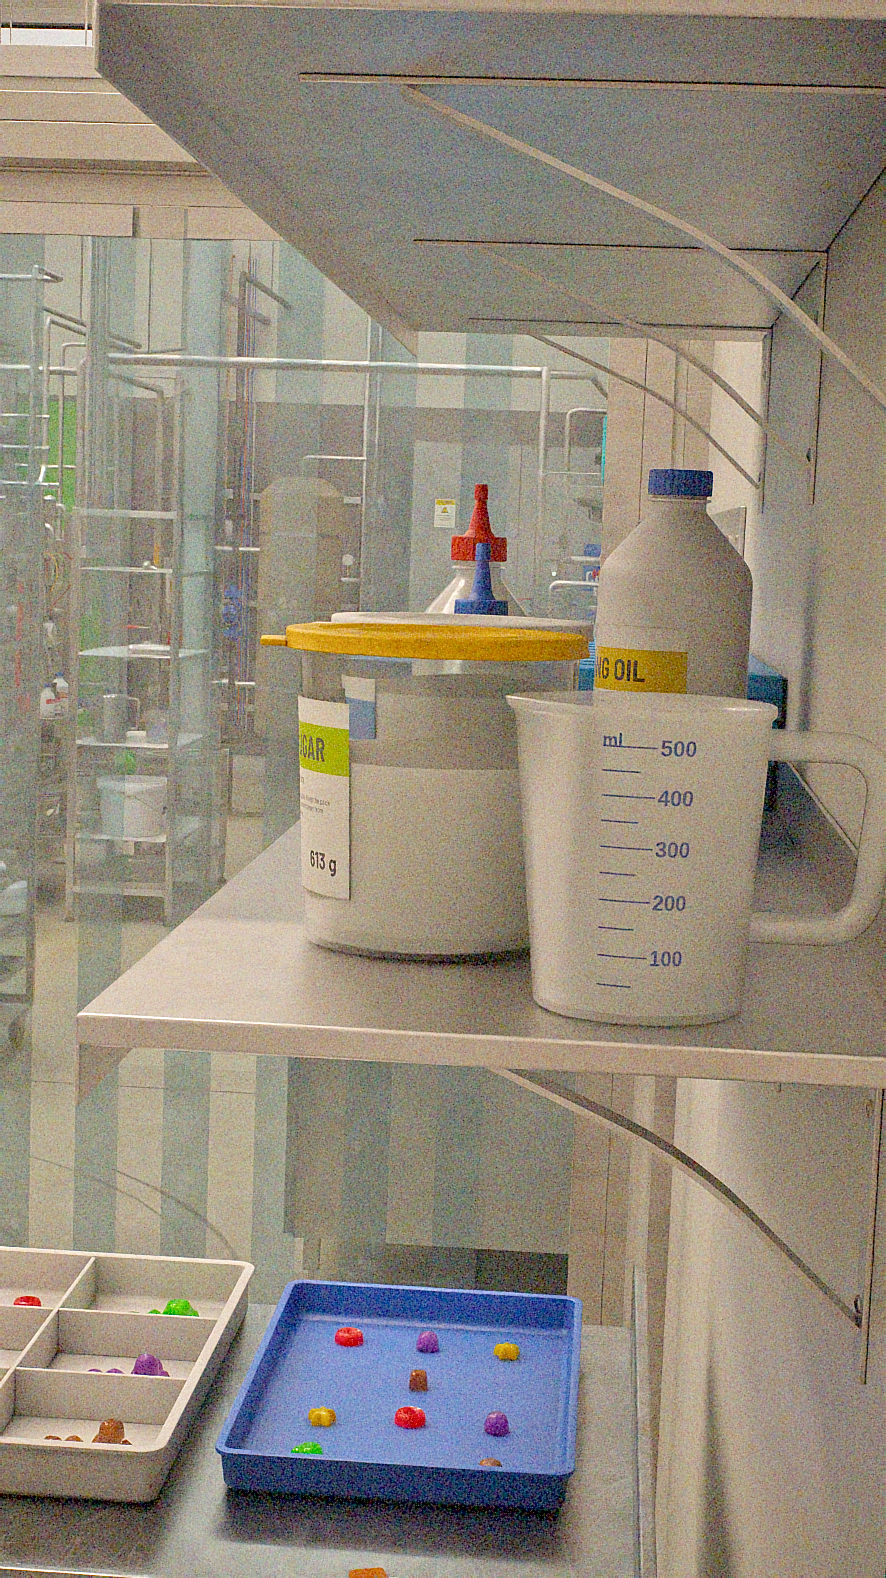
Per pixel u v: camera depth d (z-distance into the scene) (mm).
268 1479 1652
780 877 1183
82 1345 1909
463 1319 2014
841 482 1170
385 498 14187
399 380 14097
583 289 1564
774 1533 1276
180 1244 5024
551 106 904
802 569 1392
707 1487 1946
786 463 1571
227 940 943
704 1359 2092
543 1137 4657
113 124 3025
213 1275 2038
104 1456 1626
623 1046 780
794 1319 1215
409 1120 4675
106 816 9067
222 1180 5527
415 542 12010
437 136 982
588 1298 3161
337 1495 1652
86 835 9056
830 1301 899
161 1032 792
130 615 14390
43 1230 5086
